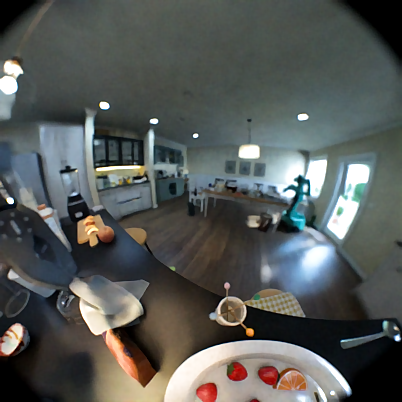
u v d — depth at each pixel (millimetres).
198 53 346
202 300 169
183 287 206
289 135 1598
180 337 83
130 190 2168
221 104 1227
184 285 213
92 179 1311
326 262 560
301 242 1166
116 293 109
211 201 3689
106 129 1605
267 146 2820
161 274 242
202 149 4347
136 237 739
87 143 1053
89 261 215
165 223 2111
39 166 452
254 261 1068
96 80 388
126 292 126
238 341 59
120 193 1946
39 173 460
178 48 289
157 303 155
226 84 745
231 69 492
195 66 512
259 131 1980
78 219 431
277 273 788
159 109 1412
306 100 448
